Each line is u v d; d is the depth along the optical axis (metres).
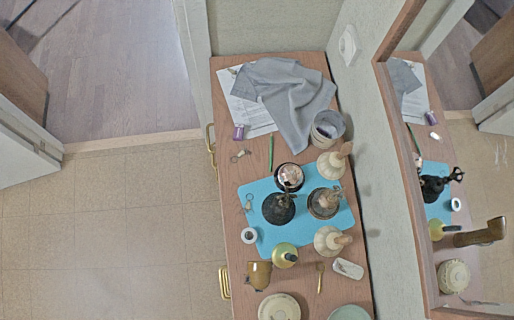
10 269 1.500
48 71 1.862
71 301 1.480
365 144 0.823
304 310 0.789
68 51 1.909
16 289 1.471
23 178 1.595
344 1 0.817
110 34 1.952
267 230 0.842
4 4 2.044
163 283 1.539
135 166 1.705
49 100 1.801
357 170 0.896
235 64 0.985
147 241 1.595
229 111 0.938
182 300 1.520
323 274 0.818
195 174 1.706
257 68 0.968
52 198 1.631
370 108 0.767
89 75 1.858
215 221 1.640
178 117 1.795
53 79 1.845
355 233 0.851
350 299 0.800
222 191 0.871
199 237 1.614
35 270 1.511
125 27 1.971
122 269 1.547
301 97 0.947
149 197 1.660
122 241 1.588
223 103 0.945
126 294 1.512
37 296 1.472
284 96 0.955
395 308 0.697
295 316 0.754
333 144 0.898
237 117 0.932
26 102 1.511
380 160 0.745
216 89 0.957
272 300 0.766
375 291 0.814
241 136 0.897
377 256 0.797
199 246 1.601
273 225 0.847
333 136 0.926
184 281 1.547
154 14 2.007
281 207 0.791
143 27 1.973
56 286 1.496
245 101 0.948
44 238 1.565
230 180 0.880
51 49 1.913
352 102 0.878
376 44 0.684
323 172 0.881
